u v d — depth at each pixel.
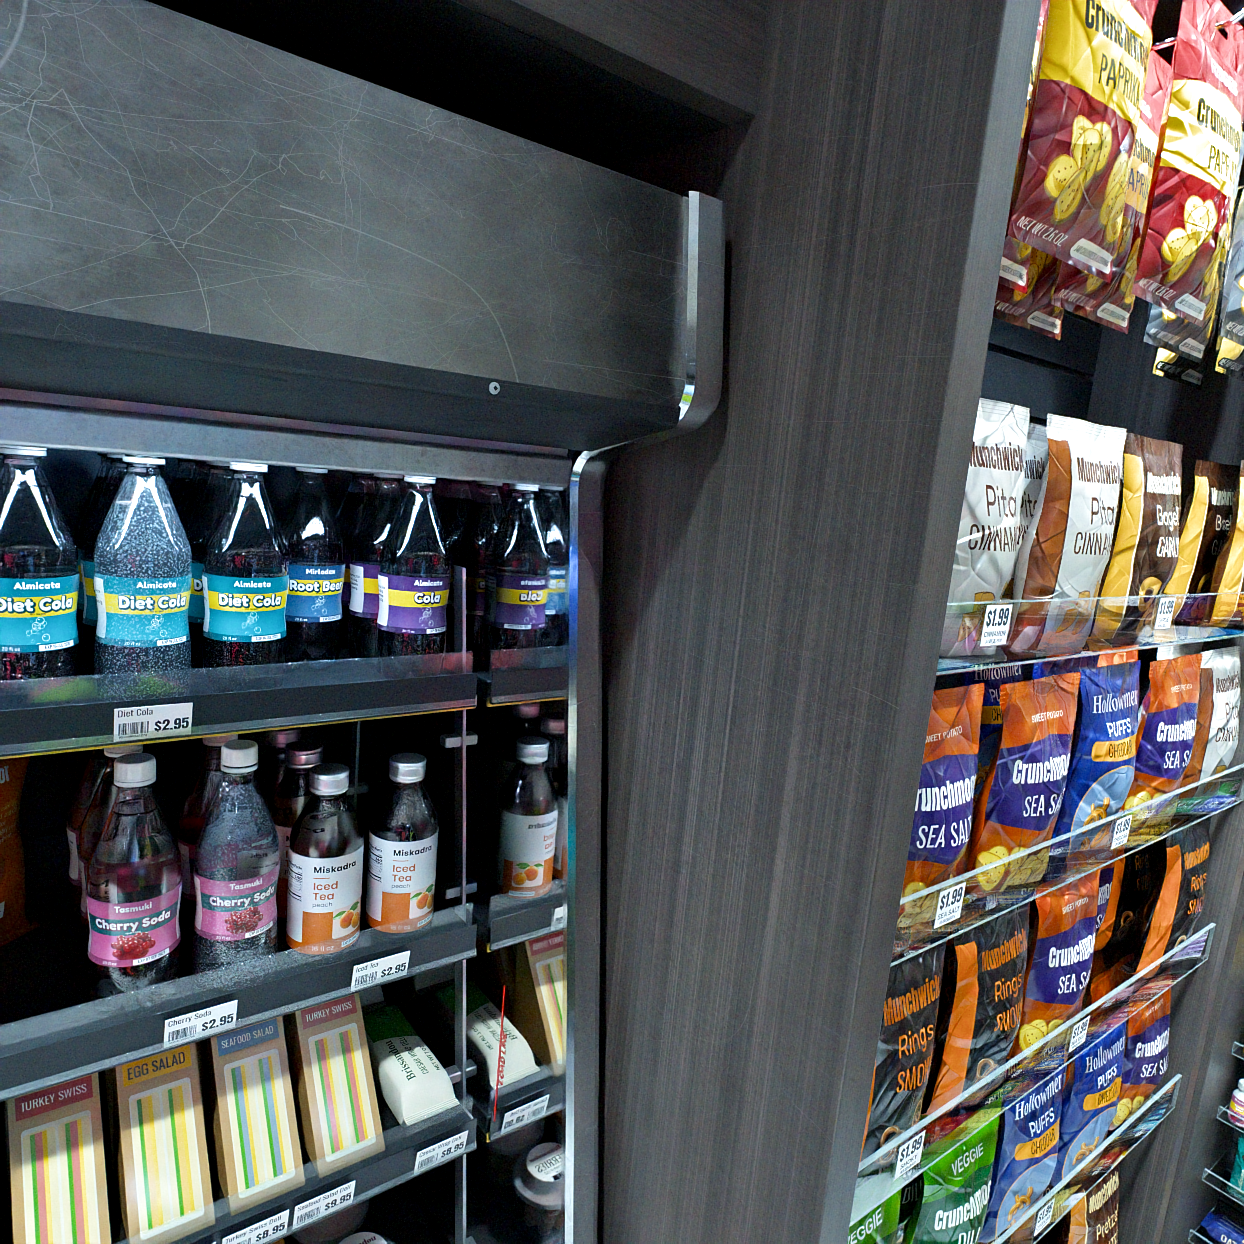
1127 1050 1.120
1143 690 1.220
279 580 0.783
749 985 0.693
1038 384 1.170
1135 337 1.216
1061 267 0.745
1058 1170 1.034
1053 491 0.711
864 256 0.587
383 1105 0.955
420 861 0.880
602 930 0.852
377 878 0.878
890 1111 0.714
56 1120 0.758
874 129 0.578
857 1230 0.753
